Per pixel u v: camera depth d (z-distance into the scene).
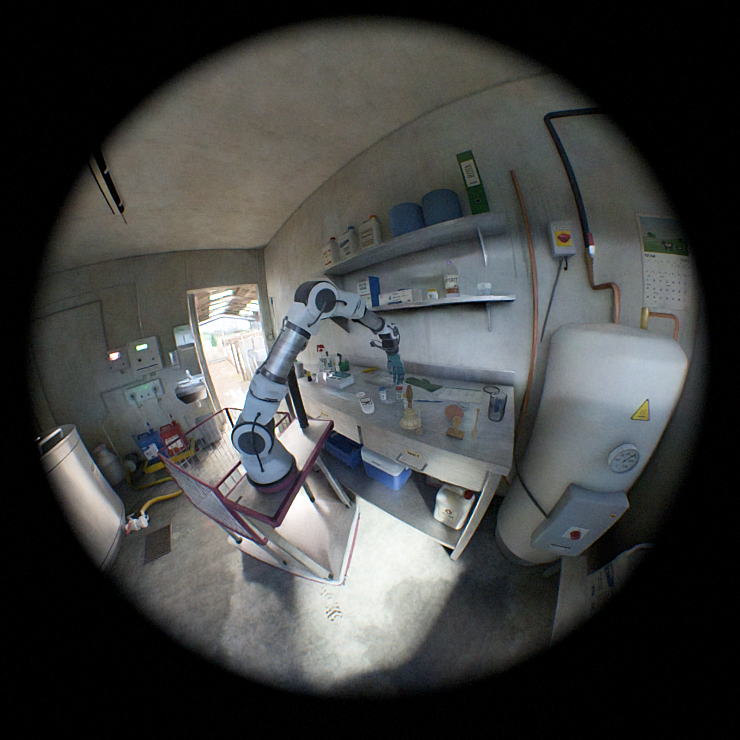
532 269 0.558
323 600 0.441
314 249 1.547
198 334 1.956
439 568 0.566
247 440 0.378
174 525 0.633
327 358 1.214
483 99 0.305
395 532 0.846
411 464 0.617
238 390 3.825
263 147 0.659
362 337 1.422
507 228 0.596
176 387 1.529
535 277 0.559
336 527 0.806
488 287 0.635
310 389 1.115
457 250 0.798
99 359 0.803
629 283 0.274
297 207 1.545
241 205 1.211
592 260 0.352
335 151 0.863
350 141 0.780
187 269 1.597
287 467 0.454
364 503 1.100
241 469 0.859
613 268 0.314
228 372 5.945
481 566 0.504
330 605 0.417
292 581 0.526
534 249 0.548
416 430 0.605
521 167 0.419
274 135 0.590
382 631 0.286
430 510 0.816
